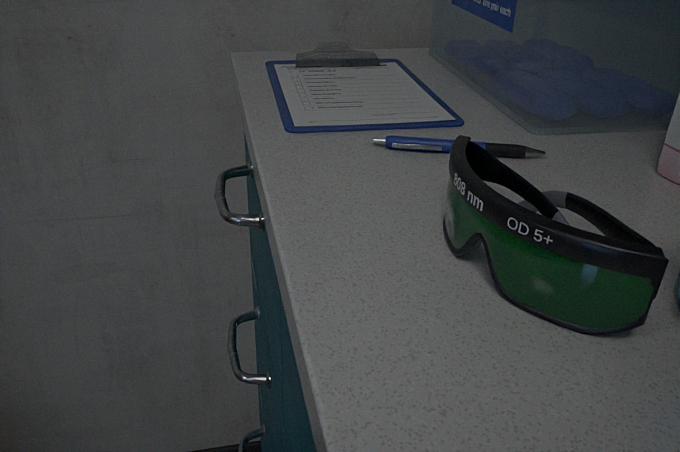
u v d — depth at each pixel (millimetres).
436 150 474
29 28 770
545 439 229
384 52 776
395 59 733
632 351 275
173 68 834
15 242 909
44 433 1104
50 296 967
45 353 1018
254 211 724
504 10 550
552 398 248
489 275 327
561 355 271
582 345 278
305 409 380
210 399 1152
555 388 253
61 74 806
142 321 1030
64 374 1048
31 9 760
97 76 817
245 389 1159
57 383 1055
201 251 988
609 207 403
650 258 253
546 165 463
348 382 253
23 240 910
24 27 768
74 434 1121
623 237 286
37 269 939
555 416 239
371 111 555
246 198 958
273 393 661
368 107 565
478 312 297
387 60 728
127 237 946
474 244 322
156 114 860
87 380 1066
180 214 946
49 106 823
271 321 601
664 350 276
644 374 262
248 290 1047
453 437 228
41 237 914
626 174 453
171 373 1100
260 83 637
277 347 555
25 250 919
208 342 1083
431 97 598
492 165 355
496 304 304
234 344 745
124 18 789
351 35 866
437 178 436
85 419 1109
